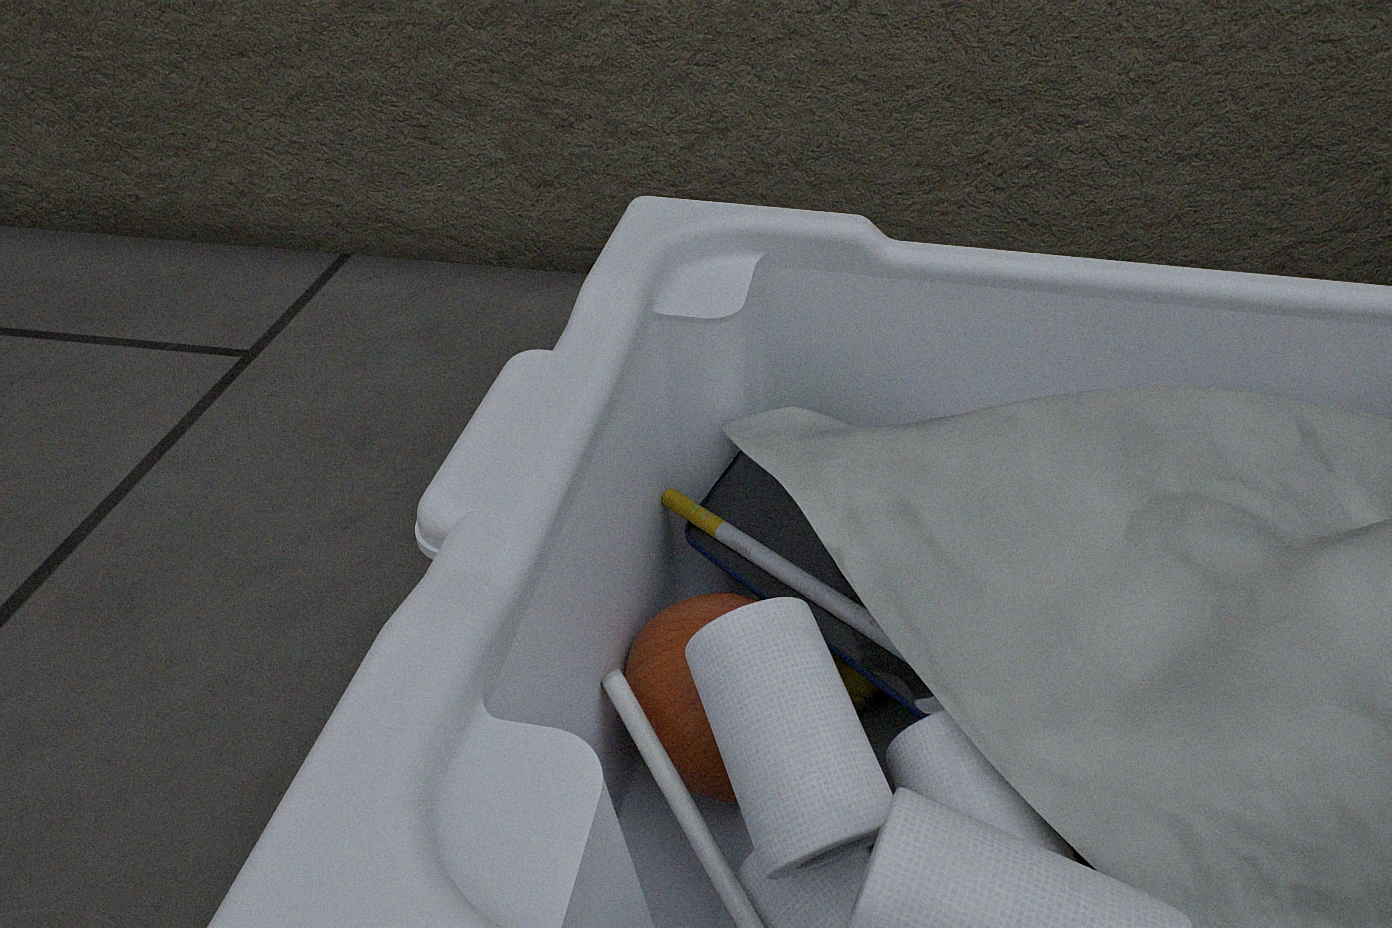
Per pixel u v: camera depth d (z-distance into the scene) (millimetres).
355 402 604
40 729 410
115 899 353
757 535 403
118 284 717
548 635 293
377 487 539
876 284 444
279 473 547
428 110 685
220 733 410
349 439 573
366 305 700
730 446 434
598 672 345
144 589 475
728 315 405
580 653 324
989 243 688
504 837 217
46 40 692
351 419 589
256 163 727
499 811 223
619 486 364
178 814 380
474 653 239
